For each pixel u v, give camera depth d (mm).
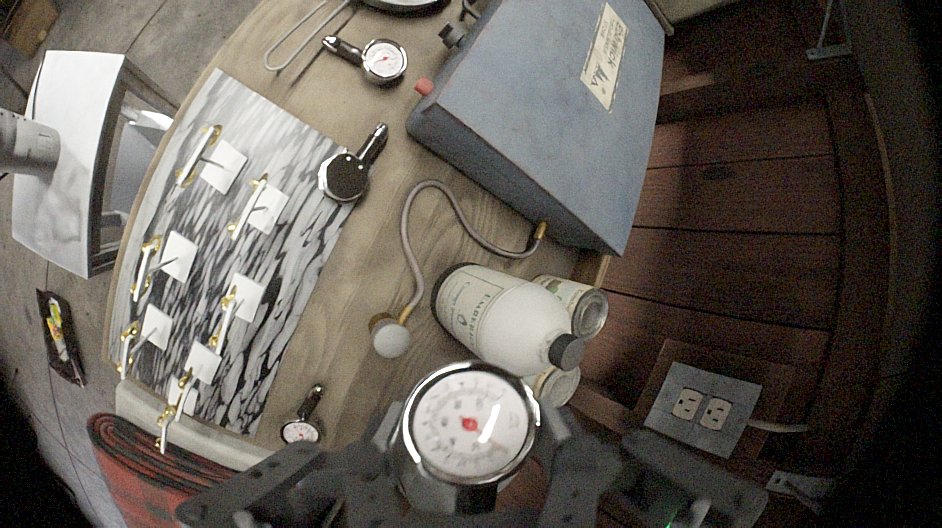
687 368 233
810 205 233
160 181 230
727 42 475
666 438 222
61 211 196
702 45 548
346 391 320
